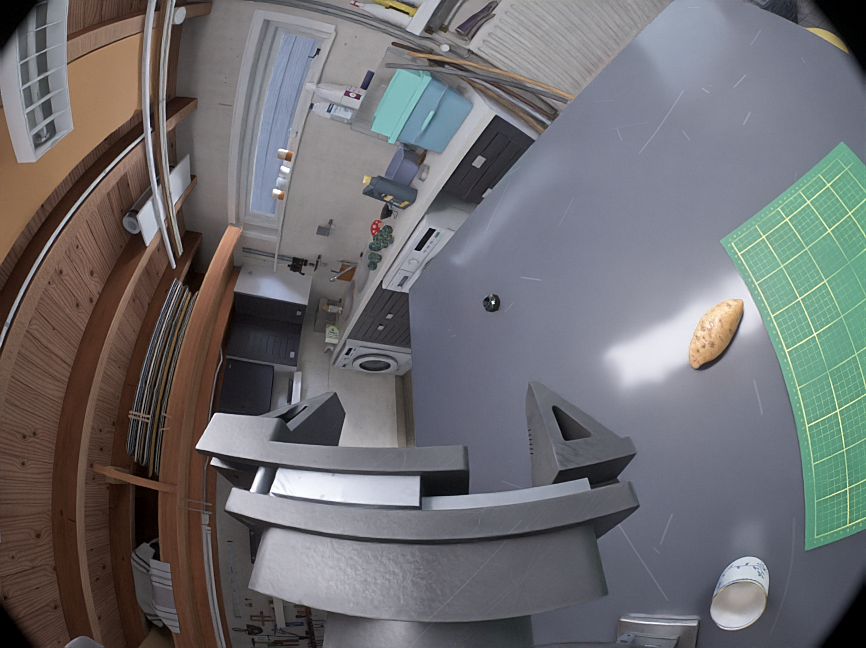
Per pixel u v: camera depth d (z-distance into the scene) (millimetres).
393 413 3101
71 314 610
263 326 2466
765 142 155
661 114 321
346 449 69
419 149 1538
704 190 273
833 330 95
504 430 616
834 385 87
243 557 1653
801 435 118
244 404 2112
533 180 652
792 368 149
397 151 1537
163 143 826
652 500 289
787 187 142
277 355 2421
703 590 152
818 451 89
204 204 1639
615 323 422
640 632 185
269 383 2313
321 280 2659
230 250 1758
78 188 454
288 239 2135
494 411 659
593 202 483
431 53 1013
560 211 564
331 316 2822
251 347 2320
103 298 832
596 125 468
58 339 527
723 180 240
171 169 1117
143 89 496
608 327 434
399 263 1624
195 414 1615
